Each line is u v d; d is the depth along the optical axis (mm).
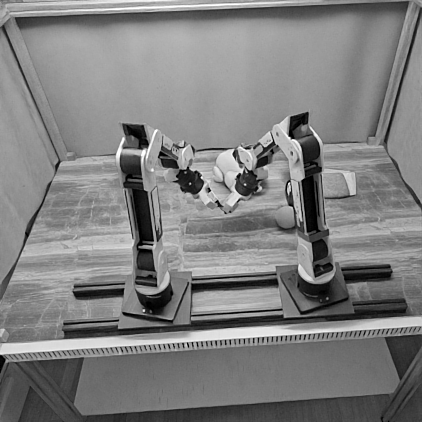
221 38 1365
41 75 1413
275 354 1706
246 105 1538
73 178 1545
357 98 1556
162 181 1521
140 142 918
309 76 1482
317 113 1587
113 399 1583
